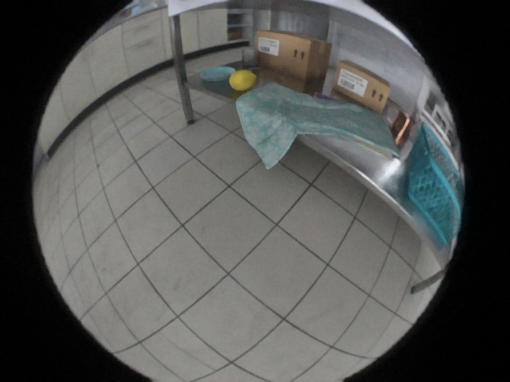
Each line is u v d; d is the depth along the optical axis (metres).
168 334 0.323
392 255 0.446
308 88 0.587
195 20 1.240
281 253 0.485
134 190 0.601
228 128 0.800
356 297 0.384
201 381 0.216
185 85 0.636
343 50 1.349
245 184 0.622
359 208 0.565
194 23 1.269
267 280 0.440
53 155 0.809
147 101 1.031
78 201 0.555
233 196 0.594
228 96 0.522
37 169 0.744
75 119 0.987
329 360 0.257
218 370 0.260
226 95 0.527
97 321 0.262
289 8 0.347
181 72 0.595
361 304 0.366
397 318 0.279
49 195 0.554
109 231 0.495
